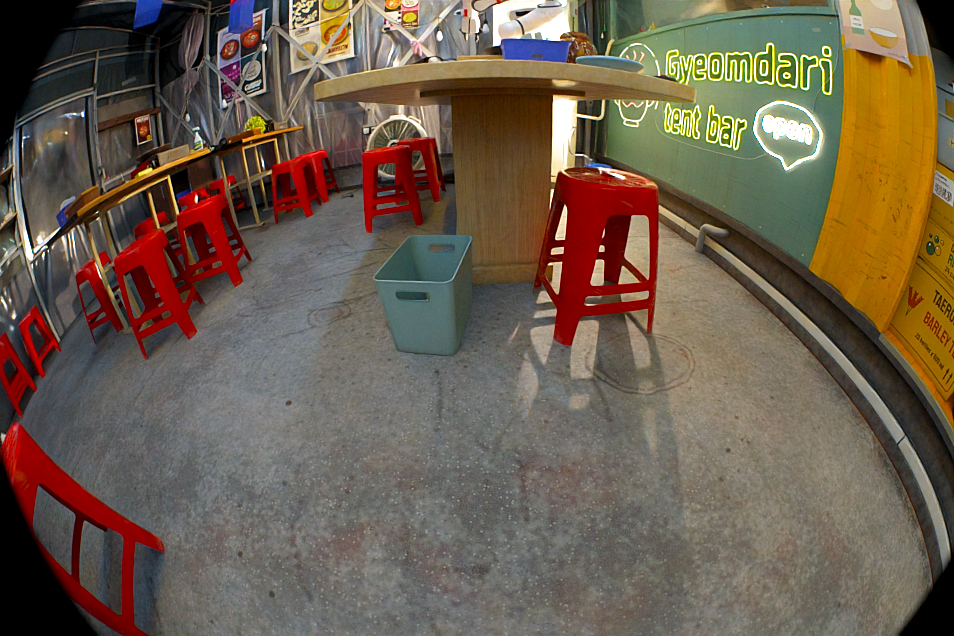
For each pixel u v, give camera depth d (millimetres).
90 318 786
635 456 628
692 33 1129
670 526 478
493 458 647
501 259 1221
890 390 447
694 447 624
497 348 946
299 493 538
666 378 817
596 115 2638
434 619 359
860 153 488
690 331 983
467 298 1016
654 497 539
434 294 793
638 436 671
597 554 456
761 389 737
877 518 259
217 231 1177
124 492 350
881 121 343
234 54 1823
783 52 643
